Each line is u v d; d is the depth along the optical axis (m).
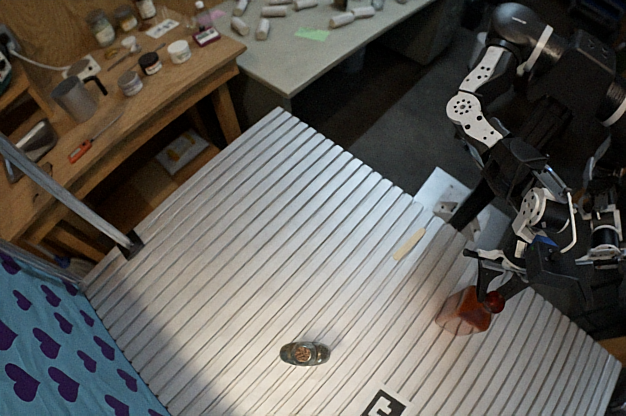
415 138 1.857
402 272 0.679
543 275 0.326
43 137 0.712
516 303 0.651
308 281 0.679
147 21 0.982
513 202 0.430
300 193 0.783
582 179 1.755
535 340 0.596
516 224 0.409
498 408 0.531
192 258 0.685
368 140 1.840
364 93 2.034
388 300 0.661
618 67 2.150
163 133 1.525
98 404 0.362
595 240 0.439
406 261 0.691
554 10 3.035
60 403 0.291
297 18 1.192
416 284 0.666
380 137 1.853
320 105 1.971
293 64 1.036
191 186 0.778
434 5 1.641
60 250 1.324
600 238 0.429
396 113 1.953
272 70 1.020
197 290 0.651
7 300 0.341
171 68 0.830
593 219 0.473
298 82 0.990
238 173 0.804
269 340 0.606
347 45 1.097
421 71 2.174
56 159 0.674
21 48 0.711
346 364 0.586
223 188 0.774
